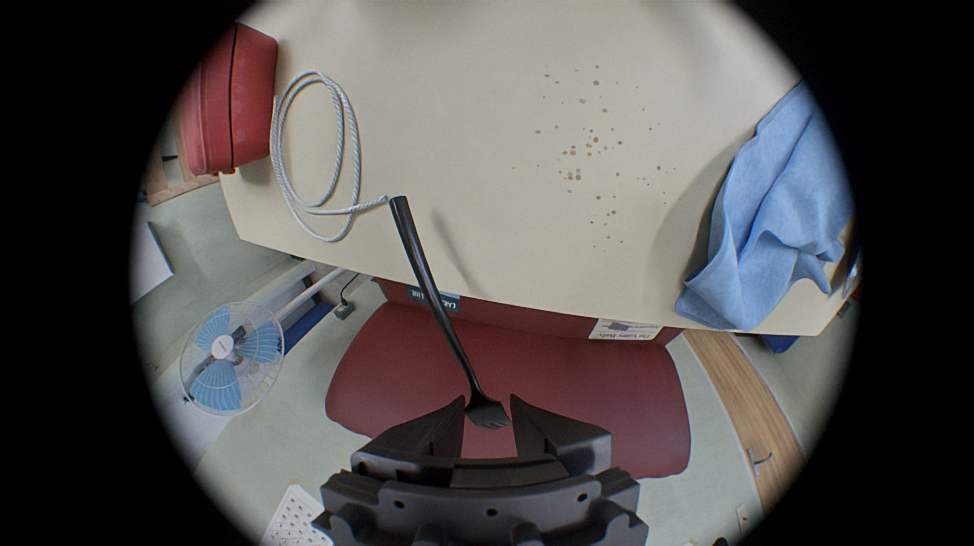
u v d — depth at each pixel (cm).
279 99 5.4
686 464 21.7
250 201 12.3
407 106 6.6
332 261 14.0
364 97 6.2
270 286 89.5
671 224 7.3
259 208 12.6
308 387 44.2
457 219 9.7
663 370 46.6
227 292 59.9
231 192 12.3
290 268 109.7
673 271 8.6
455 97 6.2
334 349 62.5
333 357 59.1
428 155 8.0
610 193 7.4
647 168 6.3
